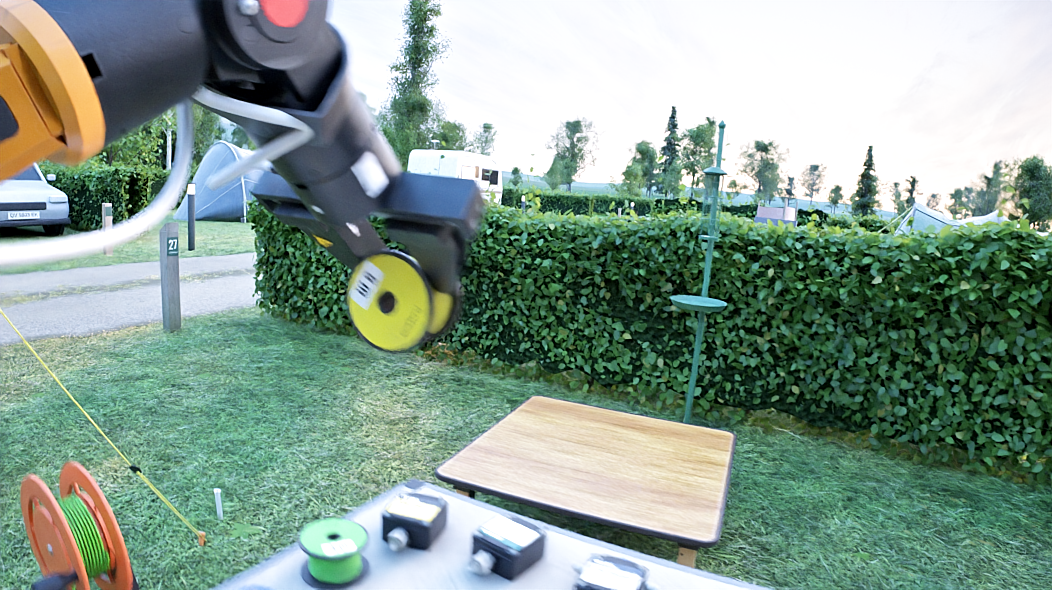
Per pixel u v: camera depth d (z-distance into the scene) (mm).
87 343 3390
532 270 3238
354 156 283
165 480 1947
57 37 144
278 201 360
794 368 2571
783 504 2133
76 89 151
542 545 591
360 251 389
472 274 3387
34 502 400
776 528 1951
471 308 3429
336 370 3400
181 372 3072
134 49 165
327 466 2228
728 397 2810
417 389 3191
